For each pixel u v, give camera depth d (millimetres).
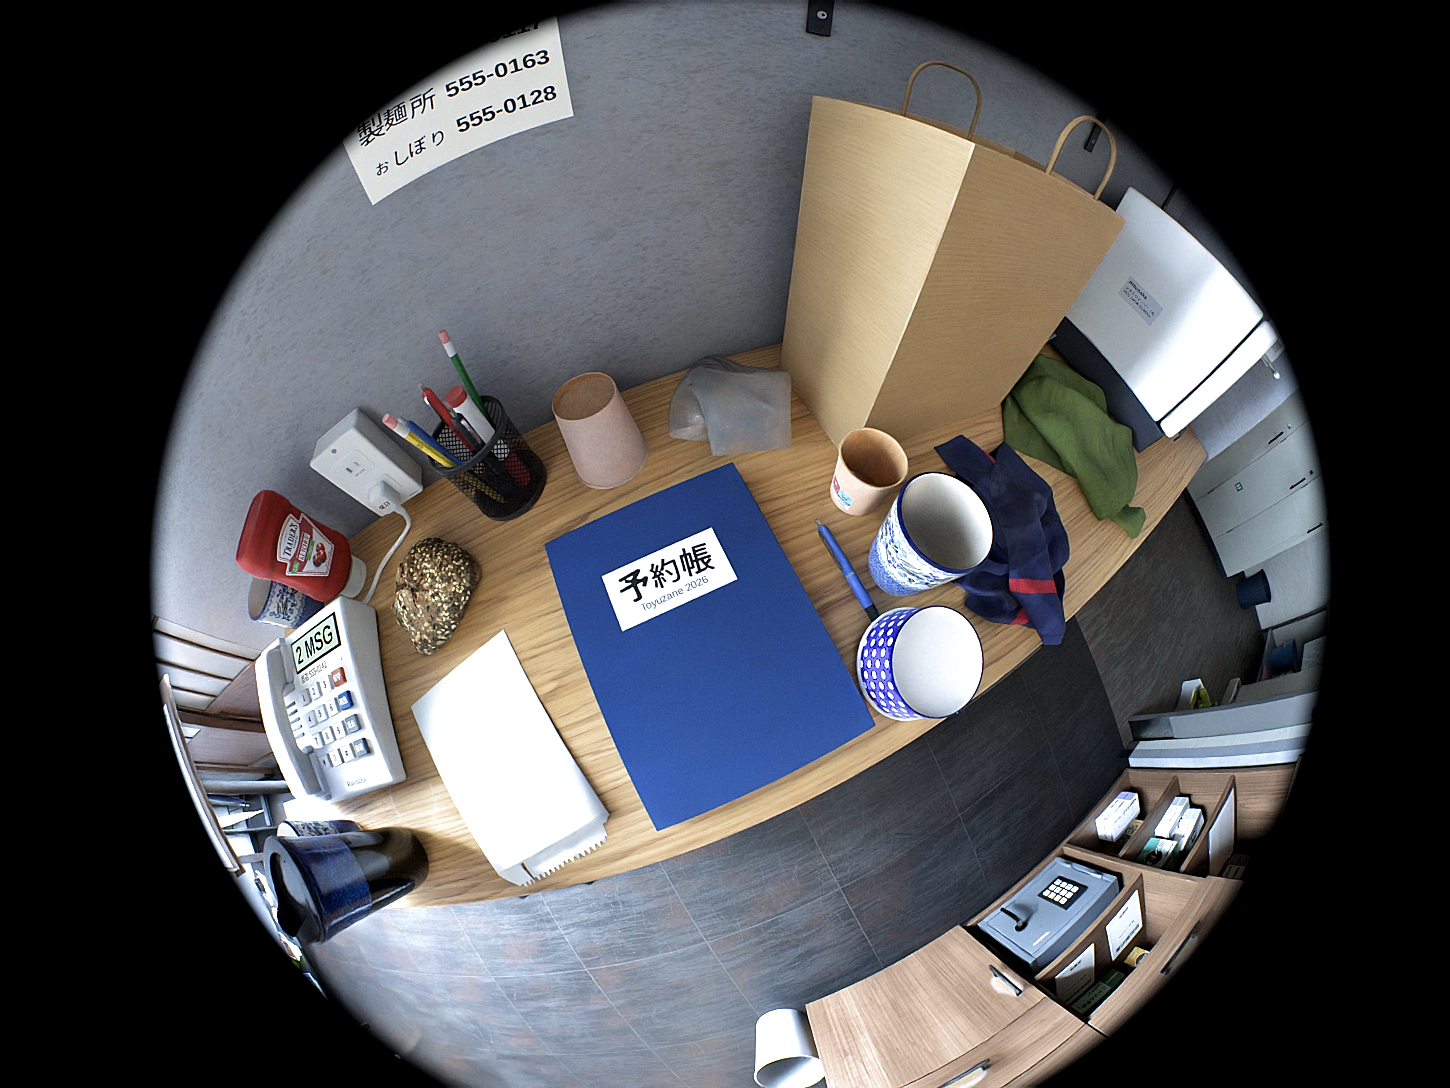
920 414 338
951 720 1081
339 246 102
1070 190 105
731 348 407
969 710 1090
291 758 187
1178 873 357
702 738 270
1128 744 1011
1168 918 325
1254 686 834
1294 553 735
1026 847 919
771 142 185
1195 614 1199
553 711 288
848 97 146
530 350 293
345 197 75
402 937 702
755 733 272
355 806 236
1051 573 308
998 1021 349
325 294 123
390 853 186
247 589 247
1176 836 528
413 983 611
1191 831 482
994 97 122
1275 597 951
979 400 366
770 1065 553
